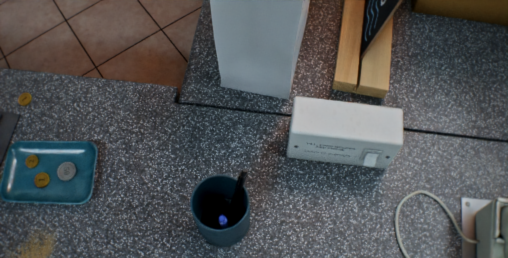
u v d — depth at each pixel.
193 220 0.653
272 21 0.600
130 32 1.894
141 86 0.754
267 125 0.721
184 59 1.831
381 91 0.725
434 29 0.808
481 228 0.617
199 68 0.769
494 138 0.709
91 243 0.636
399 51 0.785
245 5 0.584
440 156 0.696
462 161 0.692
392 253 0.630
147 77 1.794
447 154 0.698
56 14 1.947
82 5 1.967
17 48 1.867
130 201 0.666
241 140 0.710
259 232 0.646
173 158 0.697
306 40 0.795
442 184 0.675
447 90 0.750
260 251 0.633
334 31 0.804
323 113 0.629
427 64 0.773
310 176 0.683
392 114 0.628
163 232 0.645
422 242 0.636
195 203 0.597
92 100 0.742
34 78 0.763
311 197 0.669
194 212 0.586
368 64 0.739
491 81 0.759
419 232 0.643
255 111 0.738
